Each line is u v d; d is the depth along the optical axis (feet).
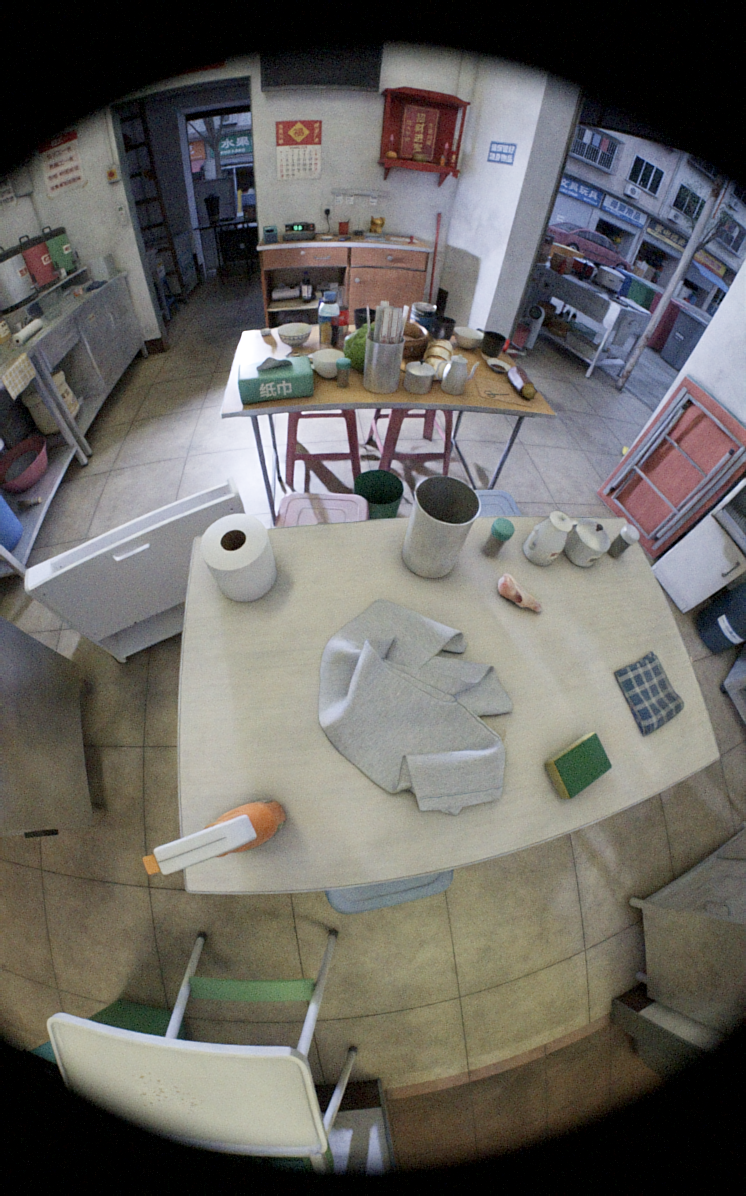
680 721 1.727
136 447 5.903
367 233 5.691
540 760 1.624
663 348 11.716
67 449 5.120
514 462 6.201
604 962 2.597
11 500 4.528
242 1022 2.248
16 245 3.004
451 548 1.814
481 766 1.507
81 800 2.751
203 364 7.463
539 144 3.072
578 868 3.212
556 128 2.715
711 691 4.301
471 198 4.945
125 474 5.551
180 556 3.059
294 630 1.871
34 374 3.603
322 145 3.974
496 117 3.001
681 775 1.570
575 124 2.593
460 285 6.882
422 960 2.752
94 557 2.497
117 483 5.444
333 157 4.262
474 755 1.509
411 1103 1.770
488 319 6.915
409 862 1.389
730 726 4.023
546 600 2.056
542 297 9.064
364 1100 1.644
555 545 1.974
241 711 1.659
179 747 1.553
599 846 3.324
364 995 2.534
